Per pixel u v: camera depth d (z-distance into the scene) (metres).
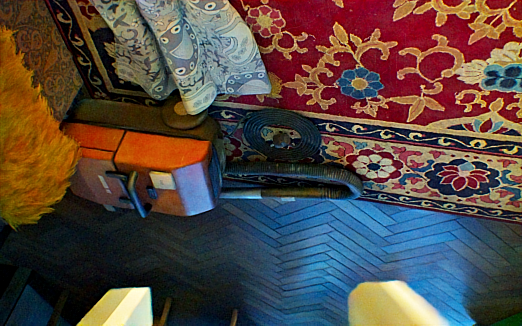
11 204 1.077
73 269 2.636
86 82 1.383
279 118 1.324
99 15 1.177
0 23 0.996
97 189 1.369
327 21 1.054
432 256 1.755
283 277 2.172
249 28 1.112
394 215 1.600
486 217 1.493
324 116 1.289
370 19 1.028
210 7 0.997
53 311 2.862
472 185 1.387
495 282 1.802
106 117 1.315
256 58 1.137
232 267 2.202
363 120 1.270
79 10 1.178
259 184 1.611
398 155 1.351
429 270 1.839
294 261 2.023
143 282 2.585
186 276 2.399
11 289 2.696
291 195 1.553
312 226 1.768
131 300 0.090
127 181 1.245
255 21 1.093
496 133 1.212
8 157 1.015
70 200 2.001
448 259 1.747
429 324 0.076
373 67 1.126
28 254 2.586
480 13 0.970
